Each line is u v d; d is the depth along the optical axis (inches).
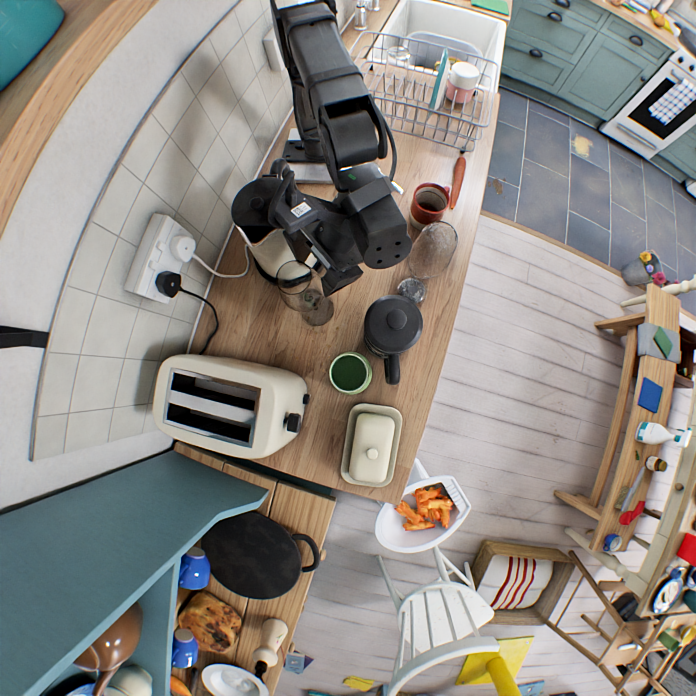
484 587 54.38
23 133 3.27
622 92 48.58
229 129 19.35
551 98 62.84
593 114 61.03
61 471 13.17
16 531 8.35
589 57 44.37
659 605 28.51
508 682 46.82
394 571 58.19
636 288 62.09
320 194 26.14
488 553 53.19
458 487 44.05
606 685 53.97
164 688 12.71
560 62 49.47
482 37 32.34
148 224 15.78
